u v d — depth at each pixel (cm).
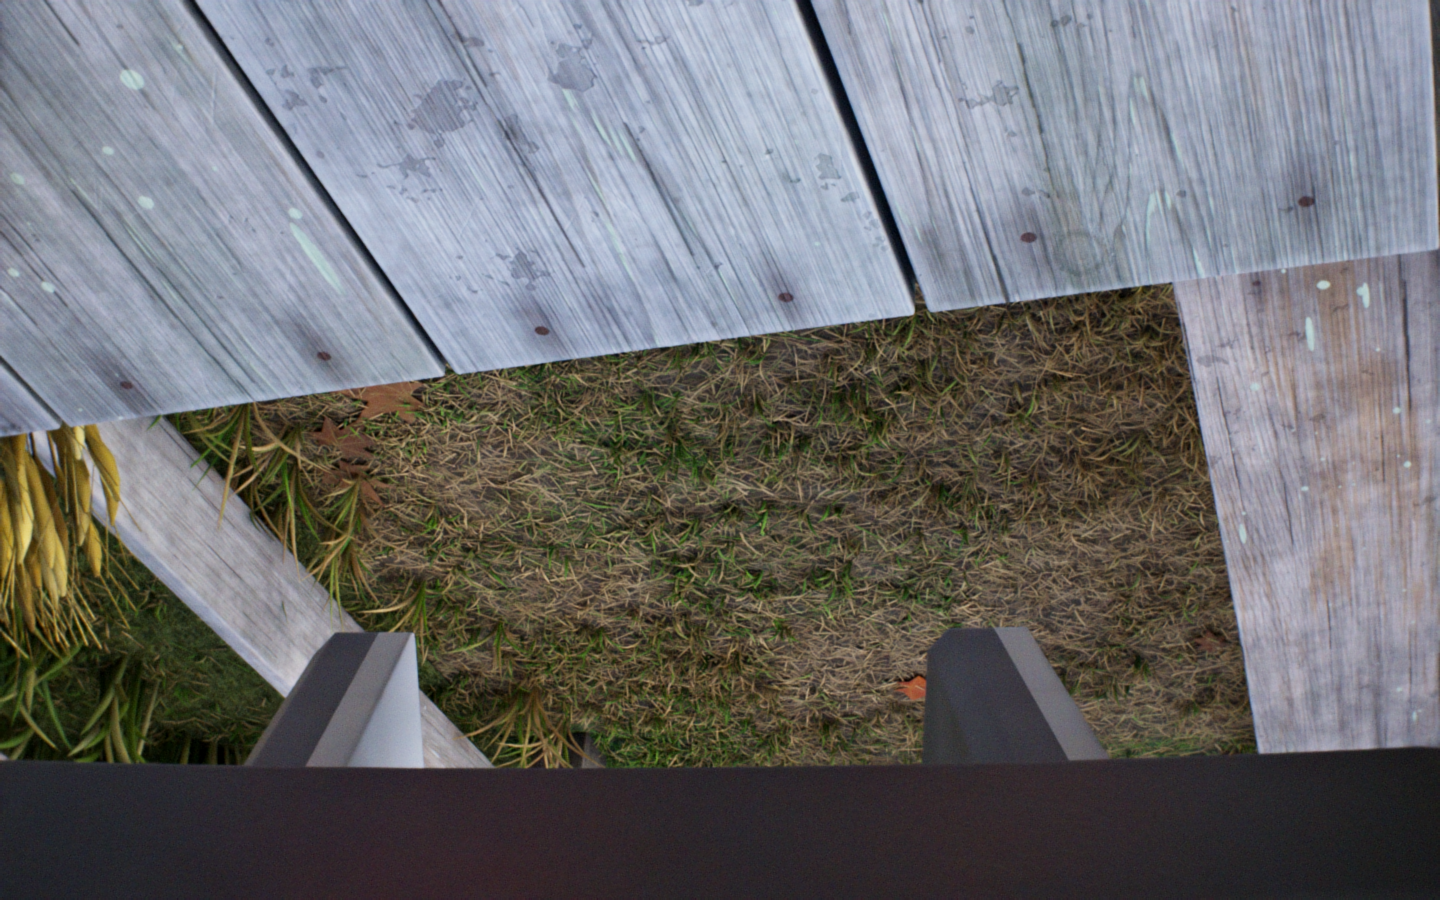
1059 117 49.2
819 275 55.5
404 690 16.3
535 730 245.1
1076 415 185.9
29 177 54.5
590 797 10.3
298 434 198.5
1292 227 51.9
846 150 51.0
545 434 196.6
